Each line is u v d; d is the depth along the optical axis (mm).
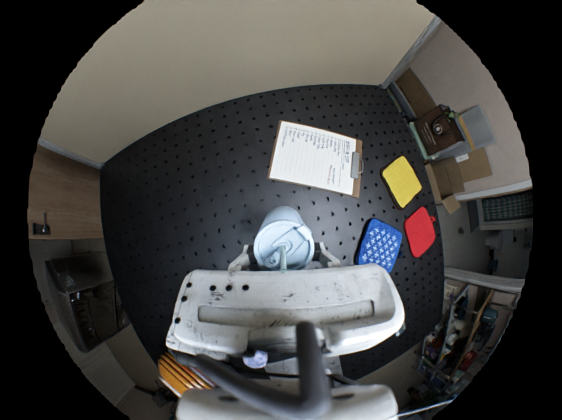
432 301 494
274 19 222
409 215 510
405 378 1293
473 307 779
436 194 941
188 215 470
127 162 468
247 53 324
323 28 262
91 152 350
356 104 531
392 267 480
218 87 424
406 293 490
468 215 1524
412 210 513
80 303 496
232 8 161
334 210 495
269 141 499
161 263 459
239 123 510
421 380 1291
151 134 481
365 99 537
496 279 543
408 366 1314
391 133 531
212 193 479
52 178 380
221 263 466
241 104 505
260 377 439
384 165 517
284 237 170
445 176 974
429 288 497
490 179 601
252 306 112
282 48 331
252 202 483
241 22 212
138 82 253
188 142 486
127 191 461
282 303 114
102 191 452
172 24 141
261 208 484
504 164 385
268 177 488
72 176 655
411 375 1300
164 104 390
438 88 785
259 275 137
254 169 491
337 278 129
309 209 491
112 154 451
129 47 128
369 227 477
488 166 573
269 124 504
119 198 457
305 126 506
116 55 119
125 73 195
